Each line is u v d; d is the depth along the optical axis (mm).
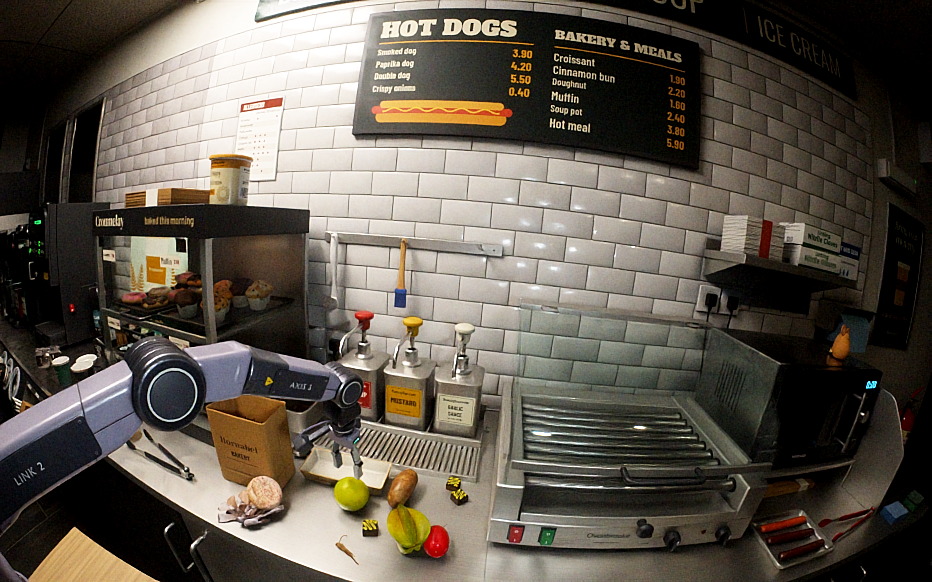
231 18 965
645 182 945
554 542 561
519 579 505
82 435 166
